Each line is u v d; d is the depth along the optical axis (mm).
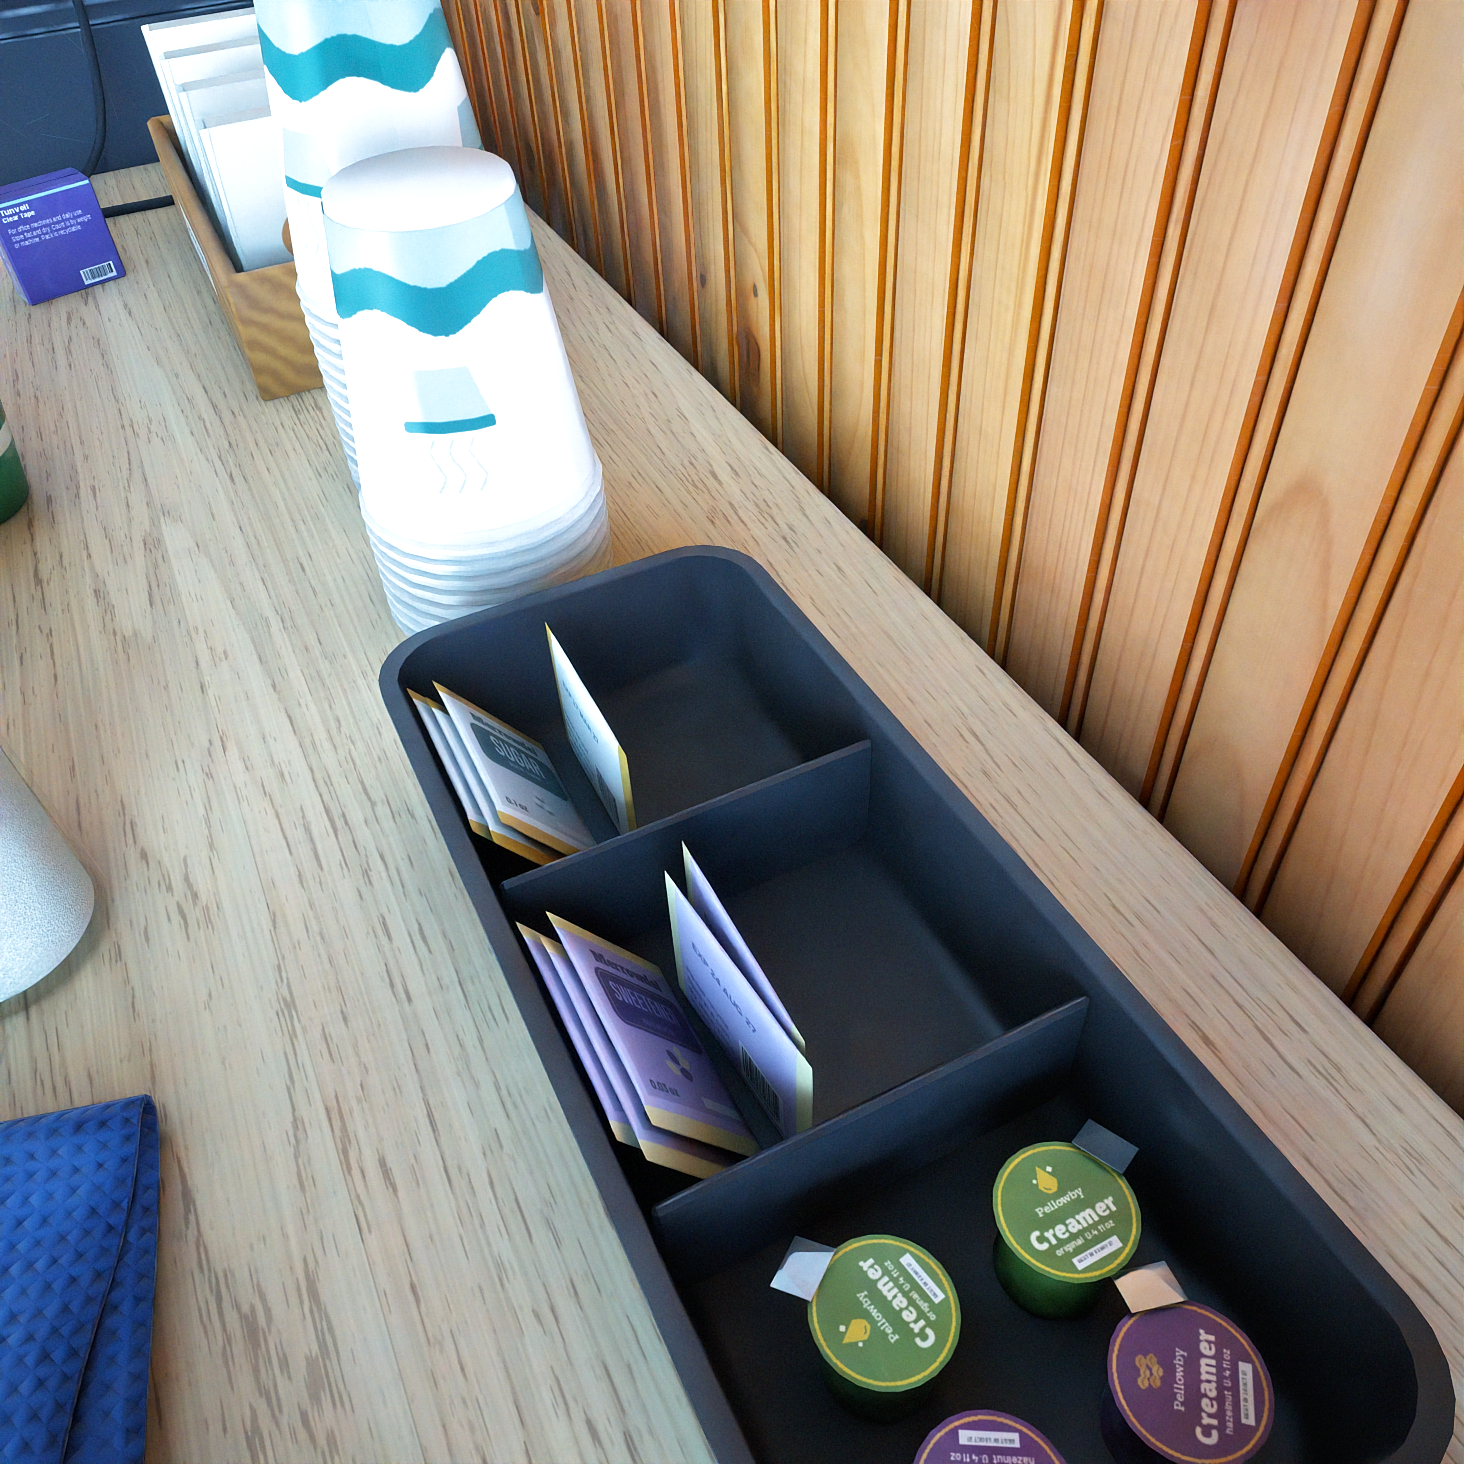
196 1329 283
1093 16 323
